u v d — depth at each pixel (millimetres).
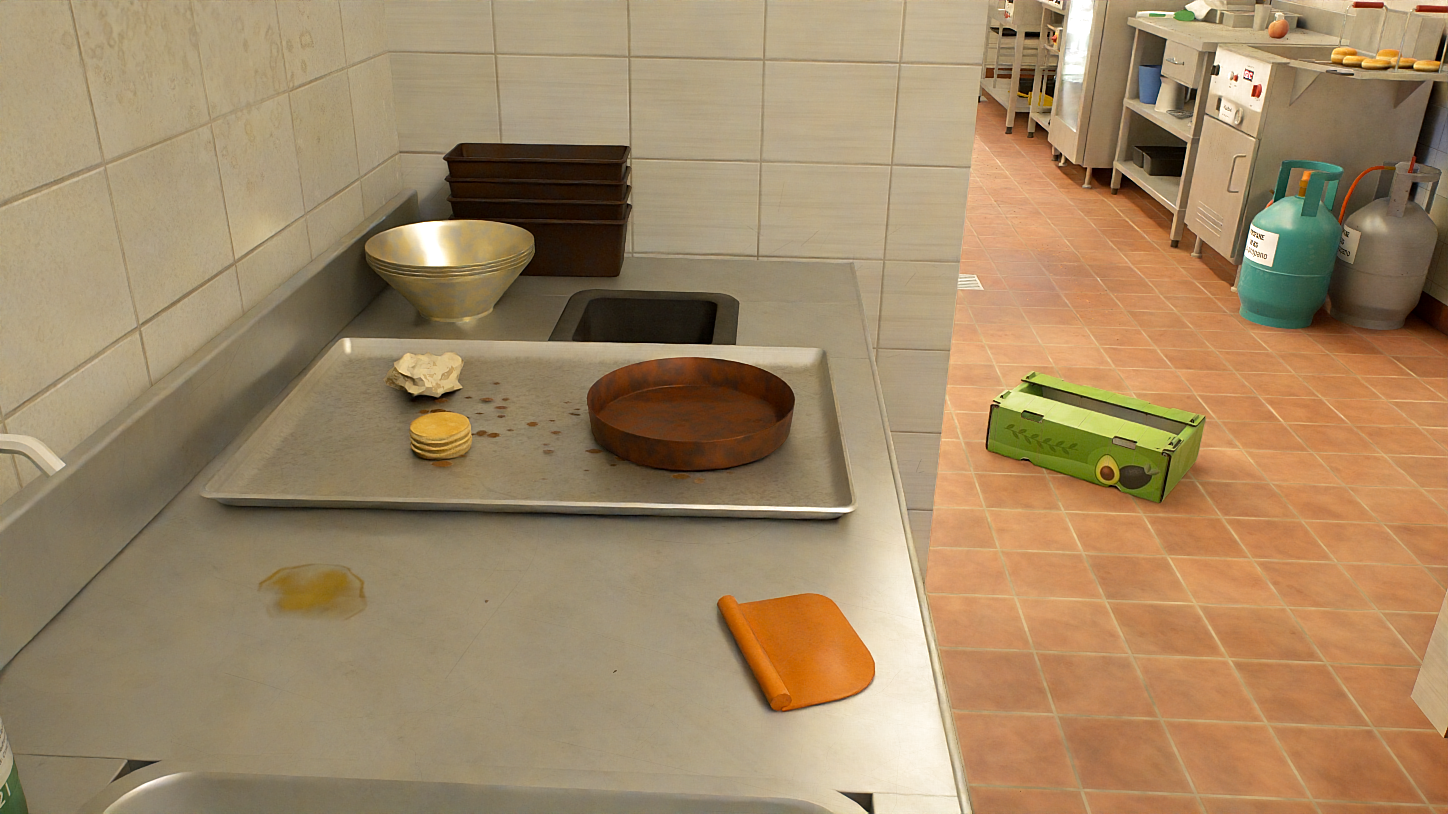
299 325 1309
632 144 1713
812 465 1122
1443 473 3099
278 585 915
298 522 1008
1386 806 1946
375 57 1615
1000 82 8450
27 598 834
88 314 948
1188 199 4903
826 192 1730
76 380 934
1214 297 4459
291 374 1291
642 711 782
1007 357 3835
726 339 1422
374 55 1611
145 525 994
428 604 895
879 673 824
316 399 1247
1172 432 3135
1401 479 3062
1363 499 2955
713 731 764
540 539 988
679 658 837
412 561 952
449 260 1570
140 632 855
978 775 1998
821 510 1003
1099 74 5854
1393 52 3936
